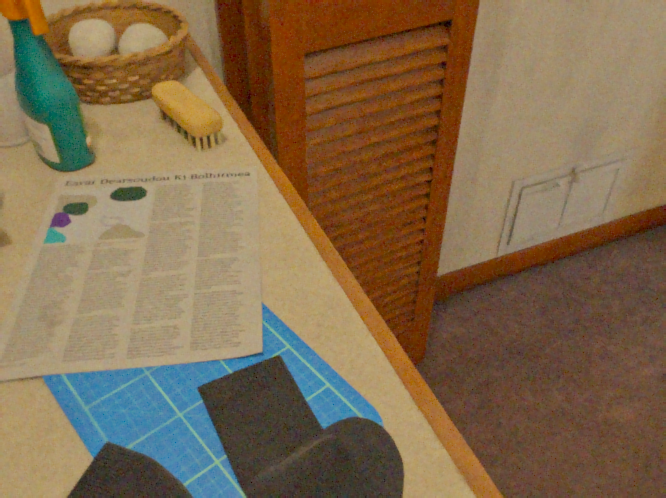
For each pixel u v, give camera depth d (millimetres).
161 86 775
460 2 1010
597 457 1448
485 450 1458
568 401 1562
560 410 1542
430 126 1143
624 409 1546
